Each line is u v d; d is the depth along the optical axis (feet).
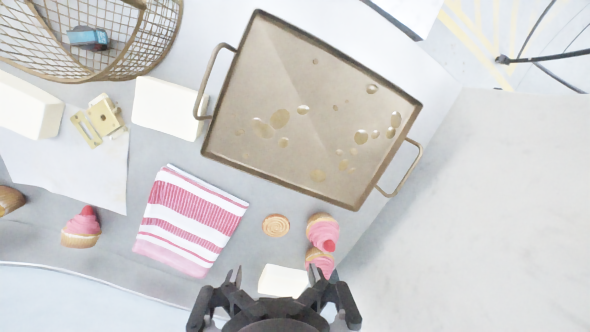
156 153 1.021
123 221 1.157
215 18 0.822
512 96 1.125
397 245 1.593
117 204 1.103
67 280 1.046
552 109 0.896
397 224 1.694
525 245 0.808
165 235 1.195
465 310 0.919
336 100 1.014
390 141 1.133
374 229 1.928
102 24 0.754
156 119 0.864
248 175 1.128
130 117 0.933
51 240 1.075
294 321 0.369
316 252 1.314
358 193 1.243
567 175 0.766
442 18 3.208
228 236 1.212
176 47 0.846
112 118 0.875
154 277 1.274
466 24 3.275
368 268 1.765
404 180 1.009
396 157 1.189
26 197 1.018
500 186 1.033
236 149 1.054
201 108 0.882
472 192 1.194
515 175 0.971
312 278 0.683
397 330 1.217
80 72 0.814
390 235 1.711
